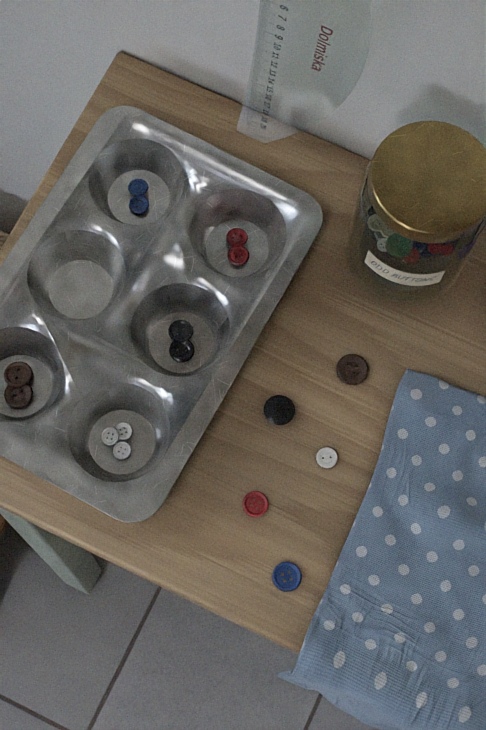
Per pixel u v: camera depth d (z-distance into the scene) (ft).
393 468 2.560
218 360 2.556
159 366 2.640
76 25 2.909
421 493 2.541
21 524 3.495
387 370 2.653
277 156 2.815
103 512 2.541
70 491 2.461
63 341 2.563
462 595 2.482
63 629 5.027
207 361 2.646
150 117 2.738
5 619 5.035
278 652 5.014
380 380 2.645
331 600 2.469
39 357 2.639
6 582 5.084
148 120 2.735
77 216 2.656
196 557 2.515
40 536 3.616
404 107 2.573
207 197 2.677
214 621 5.049
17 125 3.644
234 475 2.572
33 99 3.418
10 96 3.472
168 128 2.730
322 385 2.639
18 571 5.099
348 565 2.493
